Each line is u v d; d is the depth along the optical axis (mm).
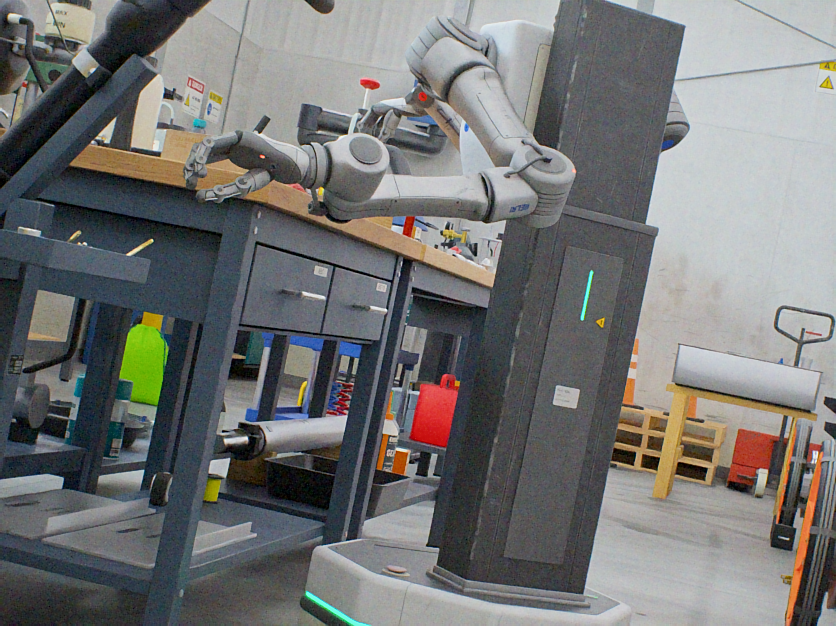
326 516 3910
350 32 12321
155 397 8172
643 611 4650
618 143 2778
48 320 9724
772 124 11691
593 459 2793
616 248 2776
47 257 1964
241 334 11644
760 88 11718
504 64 2827
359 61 12290
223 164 2722
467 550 2722
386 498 4130
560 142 2730
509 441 2717
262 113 12424
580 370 2763
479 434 2754
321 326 3237
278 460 4190
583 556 2799
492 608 2633
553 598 2777
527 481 2736
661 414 10915
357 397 3746
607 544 6125
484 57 2812
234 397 9904
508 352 2718
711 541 7020
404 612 2671
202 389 2673
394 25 12258
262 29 12385
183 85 11058
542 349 2730
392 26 12261
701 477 11096
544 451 2746
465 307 6360
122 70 2345
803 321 11588
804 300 11592
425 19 12214
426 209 2483
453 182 2501
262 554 3295
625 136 2783
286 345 5174
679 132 3064
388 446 4707
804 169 11631
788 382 8713
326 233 3134
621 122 2777
